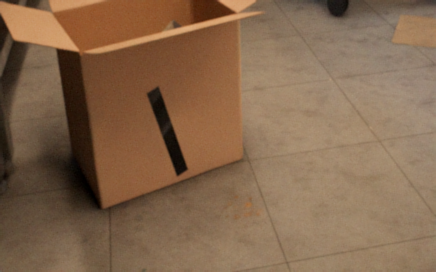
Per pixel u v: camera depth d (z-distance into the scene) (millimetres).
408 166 1210
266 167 1229
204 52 1121
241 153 1255
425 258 987
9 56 1776
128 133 1102
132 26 1275
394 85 1512
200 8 1287
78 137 1191
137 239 1058
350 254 1002
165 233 1068
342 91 1497
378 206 1106
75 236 1072
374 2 2032
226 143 1222
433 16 1900
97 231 1081
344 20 1904
